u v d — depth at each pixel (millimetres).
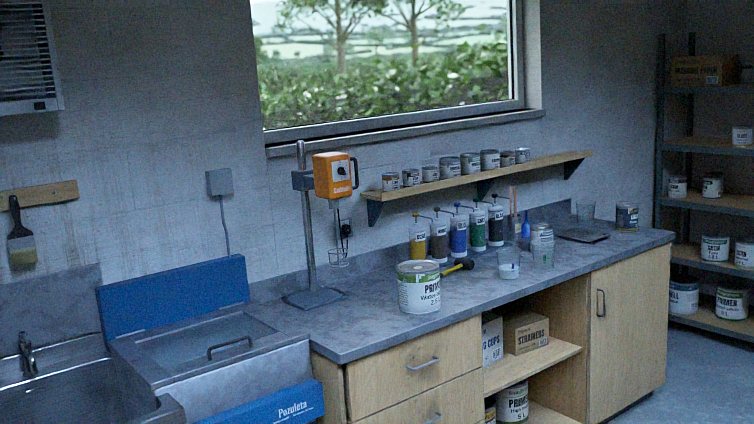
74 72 2169
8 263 2131
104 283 2322
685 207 4083
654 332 3341
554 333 3179
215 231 2543
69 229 2228
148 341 2300
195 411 2046
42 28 1997
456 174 3059
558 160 3433
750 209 3780
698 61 3905
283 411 2176
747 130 3742
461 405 2570
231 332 2561
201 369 2039
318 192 2420
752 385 3575
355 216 2919
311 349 2340
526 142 3502
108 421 2281
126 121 2290
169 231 2436
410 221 3108
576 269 2850
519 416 3147
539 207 3612
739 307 4073
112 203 2301
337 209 2612
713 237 4001
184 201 2454
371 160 2928
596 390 3105
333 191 2365
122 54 2251
